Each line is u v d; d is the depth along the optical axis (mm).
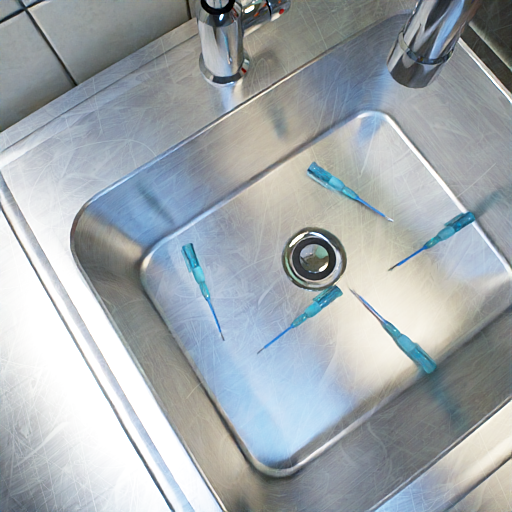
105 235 448
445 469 340
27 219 390
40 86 412
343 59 457
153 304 540
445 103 496
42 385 359
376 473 382
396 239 560
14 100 407
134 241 514
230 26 349
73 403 356
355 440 476
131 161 402
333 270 552
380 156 587
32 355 365
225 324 537
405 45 171
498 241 546
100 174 399
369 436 463
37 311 373
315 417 512
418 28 159
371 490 361
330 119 568
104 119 412
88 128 410
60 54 394
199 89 418
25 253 382
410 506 334
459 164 532
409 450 382
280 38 430
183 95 417
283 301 543
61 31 374
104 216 428
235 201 574
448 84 476
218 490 349
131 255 522
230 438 488
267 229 565
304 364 526
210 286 548
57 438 350
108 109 414
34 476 343
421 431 400
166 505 338
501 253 551
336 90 508
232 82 413
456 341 531
